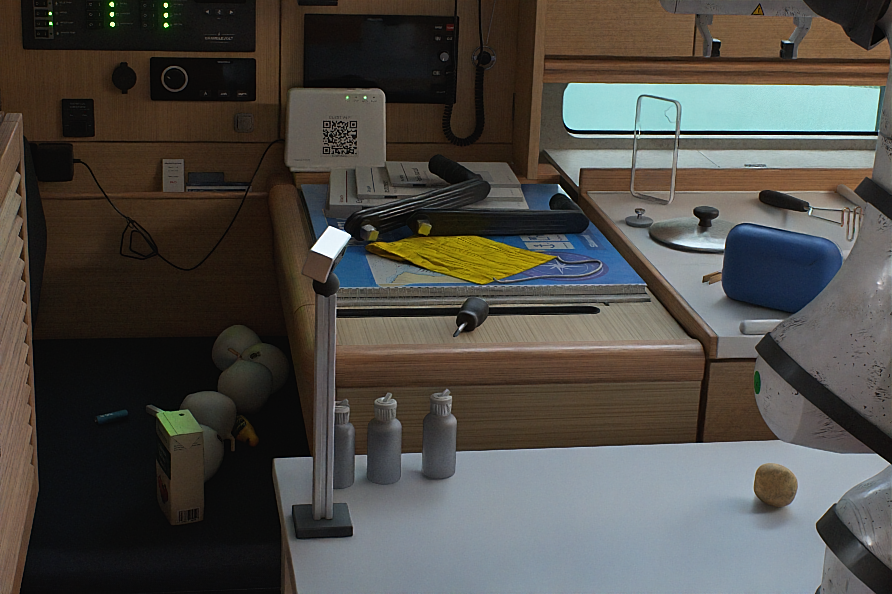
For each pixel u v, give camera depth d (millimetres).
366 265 2277
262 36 2740
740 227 2143
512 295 2216
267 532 2082
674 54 2740
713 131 3045
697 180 2714
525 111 2760
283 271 2341
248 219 2756
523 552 1684
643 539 1724
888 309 1169
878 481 1283
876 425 1189
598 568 1657
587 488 1840
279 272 2645
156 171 2785
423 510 1769
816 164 2934
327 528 1694
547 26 2690
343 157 2755
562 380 2022
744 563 1681
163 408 2448
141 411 2433
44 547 2019
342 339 2039
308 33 2738
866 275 1183
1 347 1484
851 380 1178
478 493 1816
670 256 2359
